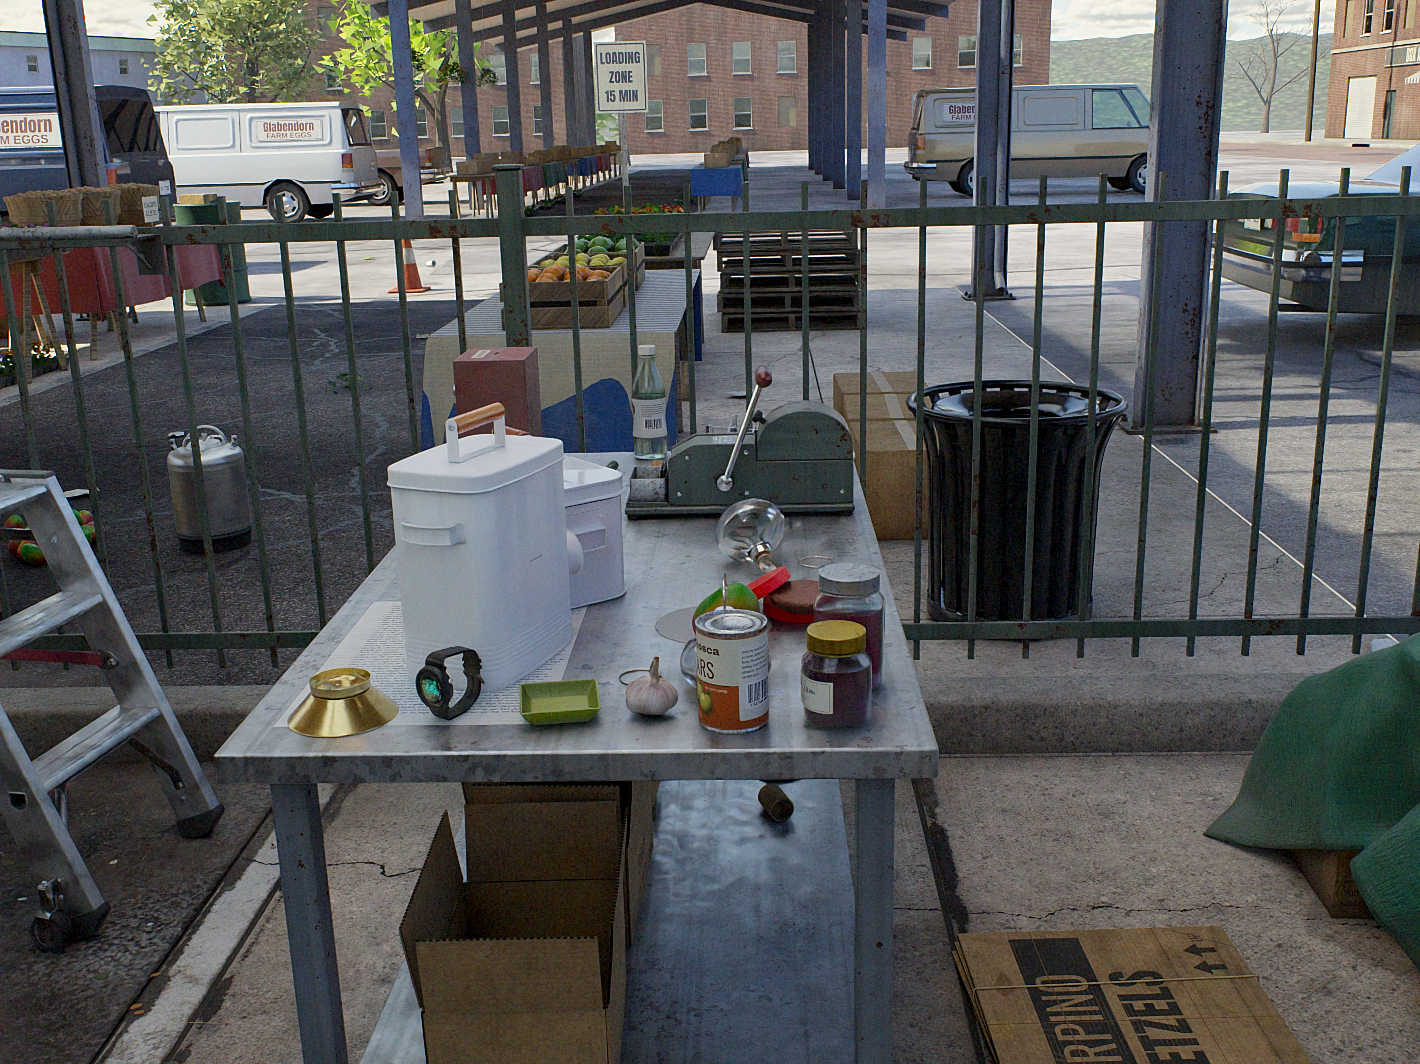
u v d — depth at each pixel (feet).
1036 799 9.862
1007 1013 7.311
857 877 4.996
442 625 5.251
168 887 9.001
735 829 7.869
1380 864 6.935
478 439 5.635
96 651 9.370
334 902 8.779
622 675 5.404
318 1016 5.224
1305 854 8.748
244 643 10.815
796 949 6.704
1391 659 7.859
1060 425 12.060
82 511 17.231
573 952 5.288
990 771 10.306
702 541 7.132
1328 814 8.068
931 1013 7.524
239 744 4.878
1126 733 10.511
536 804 6.344
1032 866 8.977
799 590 5.913
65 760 8.611
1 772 8.185
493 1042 5.458
